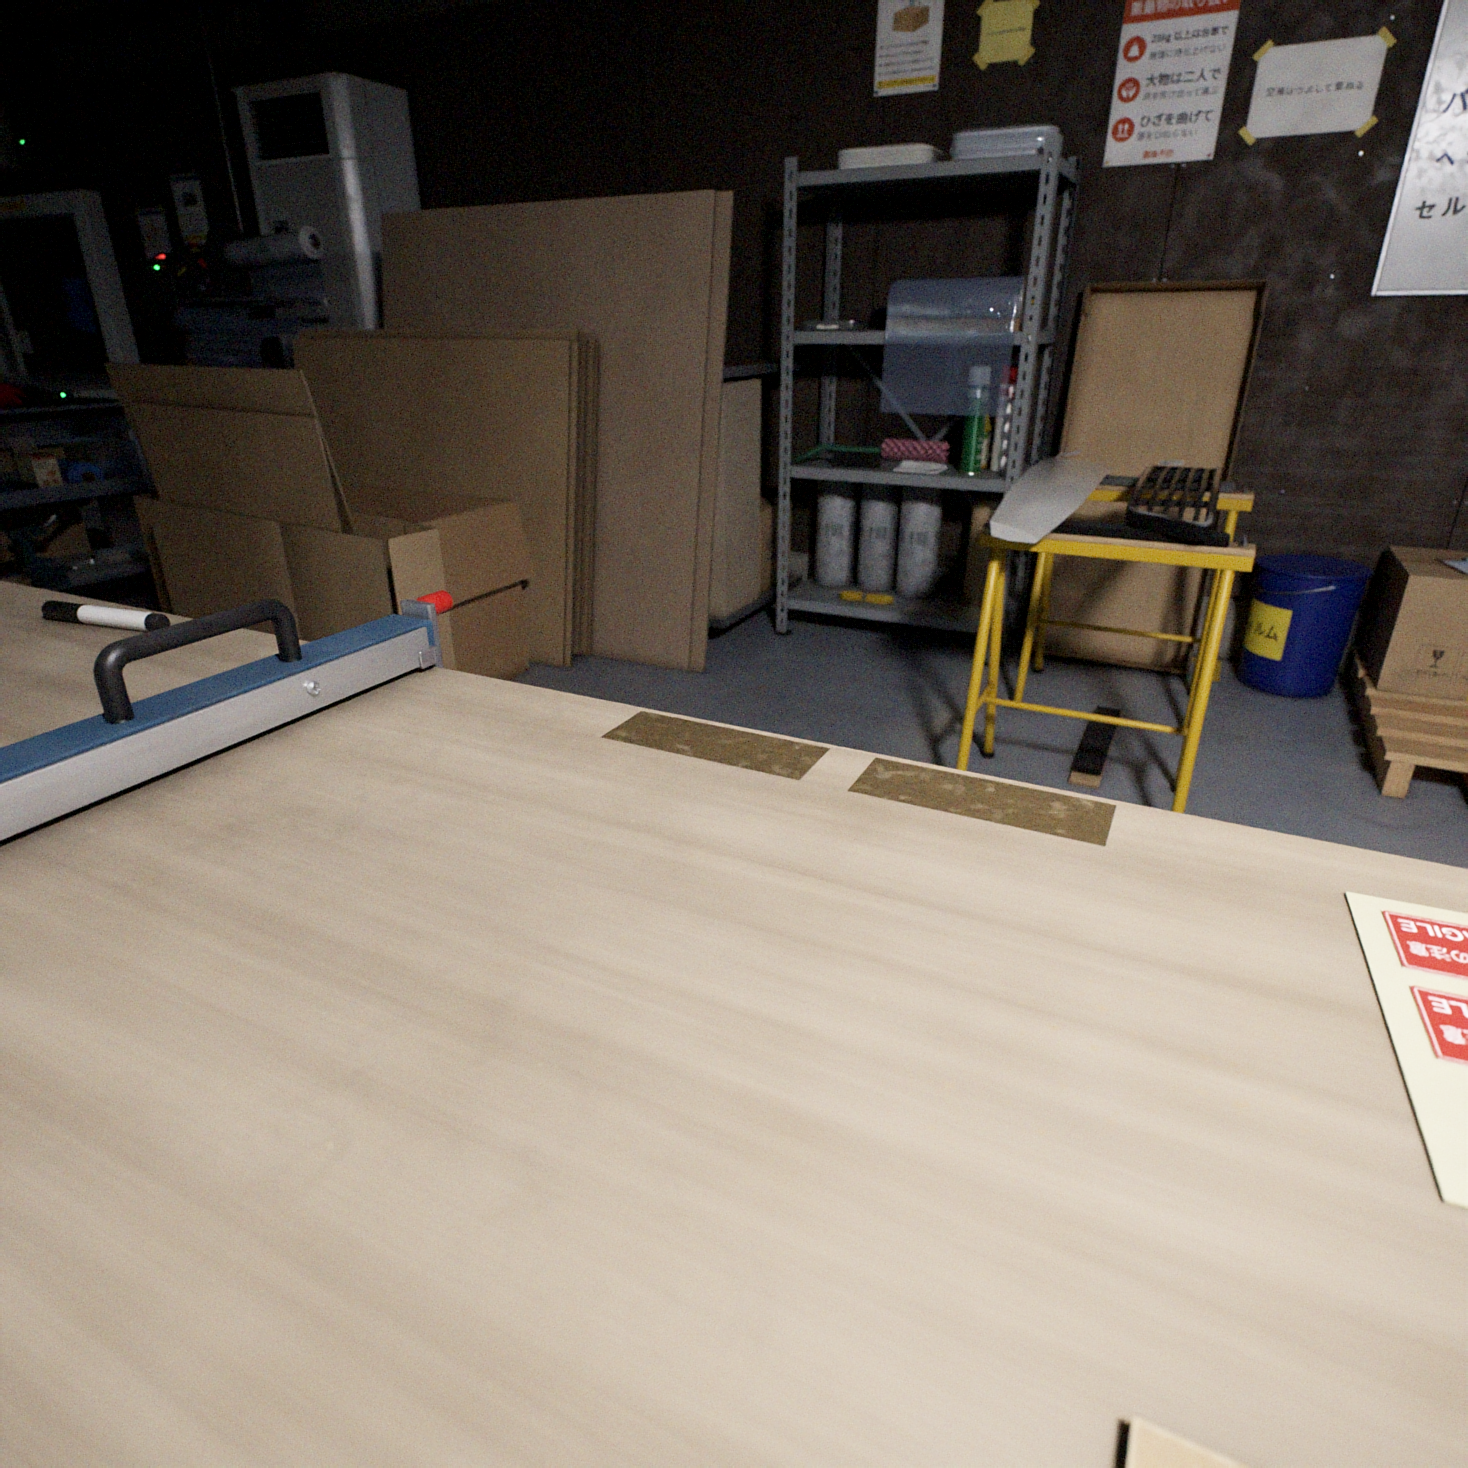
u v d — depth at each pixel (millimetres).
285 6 3912
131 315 4989
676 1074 336
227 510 2422
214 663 745
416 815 514
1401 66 2451
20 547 3397
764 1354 244
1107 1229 277
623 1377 239
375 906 433
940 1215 282
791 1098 325
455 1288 261
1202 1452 218
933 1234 276
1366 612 2928
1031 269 2640
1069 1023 359
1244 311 2779
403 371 3147
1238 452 2926
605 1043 350
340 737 611
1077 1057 343
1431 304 2593
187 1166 300
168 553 2659
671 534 2992
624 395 2961
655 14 3244
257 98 3675
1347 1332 249
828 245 3226
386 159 3738
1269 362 2807
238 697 583
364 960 397
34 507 3742
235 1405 233
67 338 5296
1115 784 2311
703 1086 330
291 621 633
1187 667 2979
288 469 2200
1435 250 2541
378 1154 304
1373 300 2647
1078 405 3035
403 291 3260
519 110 3594
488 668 2908
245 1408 232
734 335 3527
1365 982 381
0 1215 283
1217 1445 224
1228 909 428
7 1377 239
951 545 3440
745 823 504
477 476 3103
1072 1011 365
